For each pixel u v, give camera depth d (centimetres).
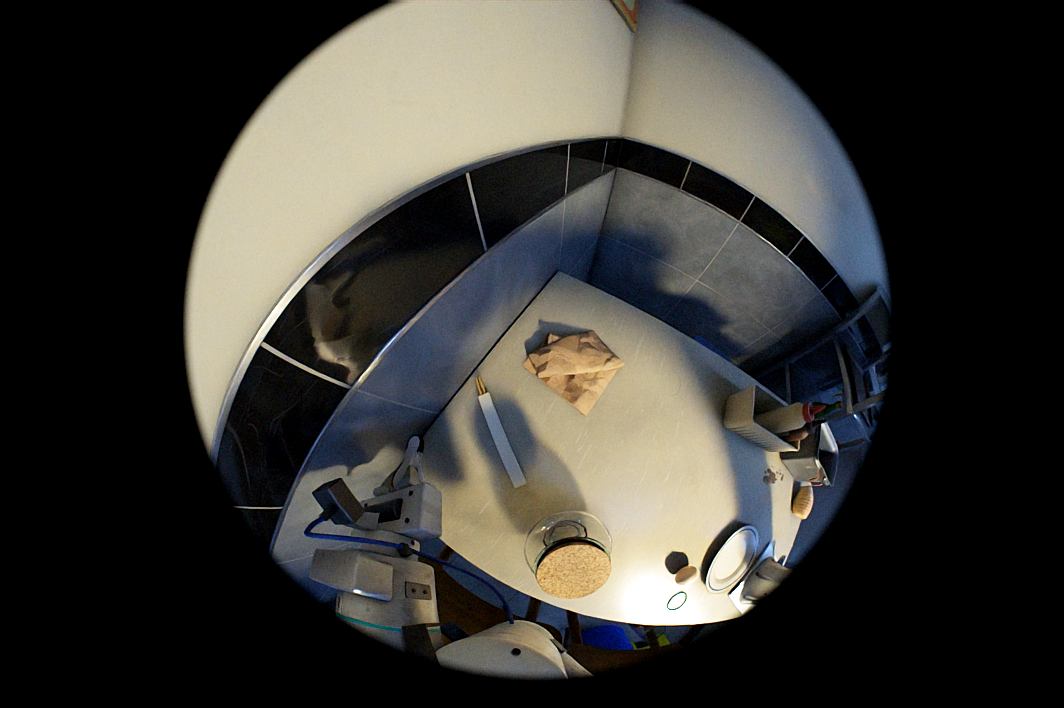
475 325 32.7
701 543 16.1
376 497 13.8
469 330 31.7
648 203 58.9
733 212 40.0
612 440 31.3
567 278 53.1
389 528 9.9
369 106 5.4
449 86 8.6
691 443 29.1
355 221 10.3
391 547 7.9
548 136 22.8
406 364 22.0
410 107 7.9
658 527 20.8
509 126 16.7
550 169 27.3
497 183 20.5
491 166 18.1
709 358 39.0
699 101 21.7
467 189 17.6
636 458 29.1
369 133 7.0
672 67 17.2
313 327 9.8
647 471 27.4
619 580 15.2
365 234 11.2
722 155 30.2
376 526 9.1
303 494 8.2
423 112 9.0
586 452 30.4
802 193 16.7
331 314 11.1
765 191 27.3
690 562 14.0
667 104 28.4
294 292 7.4
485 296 31.2
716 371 37.0
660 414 33.2
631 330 43.9
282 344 7.3
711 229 49.8
